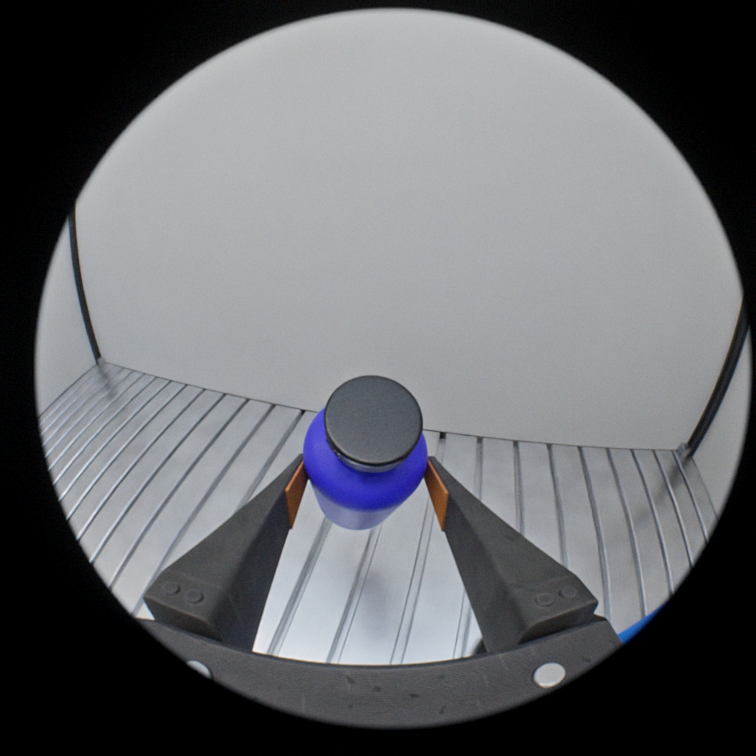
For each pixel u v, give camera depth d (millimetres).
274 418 475
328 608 237
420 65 226
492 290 347
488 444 437
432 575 273
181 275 421
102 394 489
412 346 404
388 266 359
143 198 360
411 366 418
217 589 51
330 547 299
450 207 311
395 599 250
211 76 243
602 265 298
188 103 268
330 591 254
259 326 437
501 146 263
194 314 453
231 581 57
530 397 403
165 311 465
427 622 227
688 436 367
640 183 232
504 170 277
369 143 289
